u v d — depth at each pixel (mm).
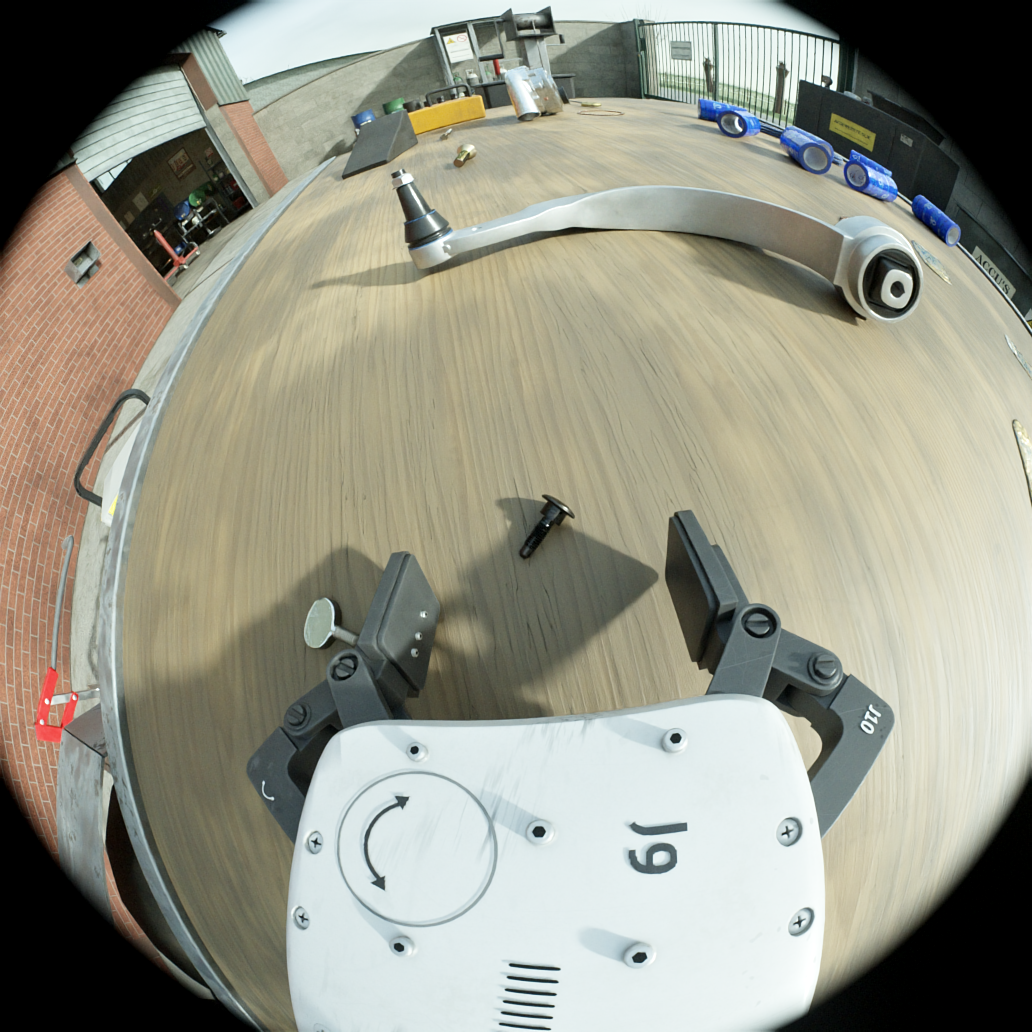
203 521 185
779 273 186
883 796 68
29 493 734
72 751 107
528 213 207
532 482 154
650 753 50
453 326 201
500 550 145
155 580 178
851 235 116
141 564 188
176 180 2635
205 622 157
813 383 149
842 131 719
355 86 2734
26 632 560
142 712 141
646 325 178
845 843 65
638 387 163
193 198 3018
